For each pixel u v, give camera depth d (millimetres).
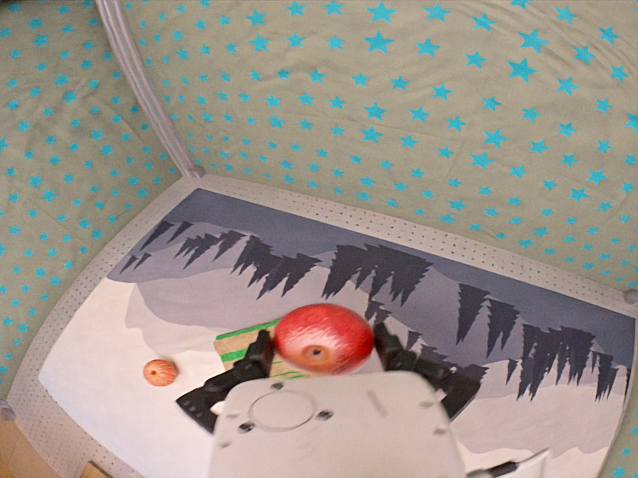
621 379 279
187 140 649
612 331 365
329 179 587
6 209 315
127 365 408
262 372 149
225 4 245
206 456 298
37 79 234
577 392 301
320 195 657
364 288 504
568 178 310
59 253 480
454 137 361
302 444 71
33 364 376
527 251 504
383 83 325
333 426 80
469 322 441
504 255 529
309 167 575
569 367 343
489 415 320
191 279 534
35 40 158
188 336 452
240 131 544
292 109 437
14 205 331
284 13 252
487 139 335
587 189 303
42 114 300
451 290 487
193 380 396
